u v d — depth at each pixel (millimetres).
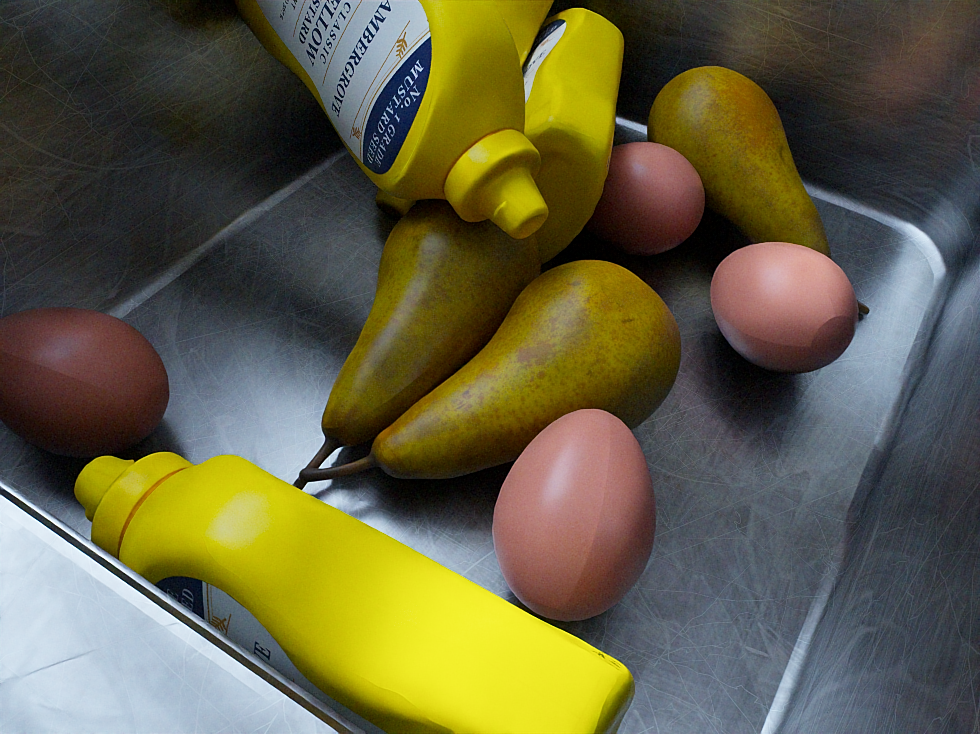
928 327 441
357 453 367
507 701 204
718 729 298
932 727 182
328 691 225
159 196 412
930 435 323
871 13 450
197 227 442
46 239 367
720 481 369
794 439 388
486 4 325
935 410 337
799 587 337
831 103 486
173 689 125
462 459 336
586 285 342
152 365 339
